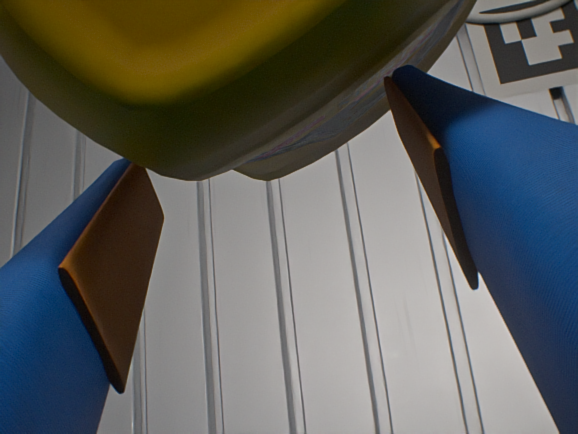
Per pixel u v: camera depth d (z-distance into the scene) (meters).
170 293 0.578
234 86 0.067
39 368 0.062
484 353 0.495
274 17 0.066
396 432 0.487
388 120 0.597
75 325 0.072
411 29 0.077
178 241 0.598
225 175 0.614
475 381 0.488
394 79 0.102
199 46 0.067
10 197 0.666
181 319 0.566
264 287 0.560
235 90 0.067
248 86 0.067
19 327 0.063
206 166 0.081
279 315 0.547
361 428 0.494
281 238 0.589
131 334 0.083
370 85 0.126
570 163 0.052
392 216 0.558
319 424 0.502
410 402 0.493
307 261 0.560
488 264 0.060
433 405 0.488
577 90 0.565
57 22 0.067
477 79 0.608
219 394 0.544
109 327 0.077
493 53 0.600
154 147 0.072
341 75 0.076
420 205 0.556
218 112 0.068
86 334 0.073
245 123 0.072
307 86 0.072
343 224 0.566
